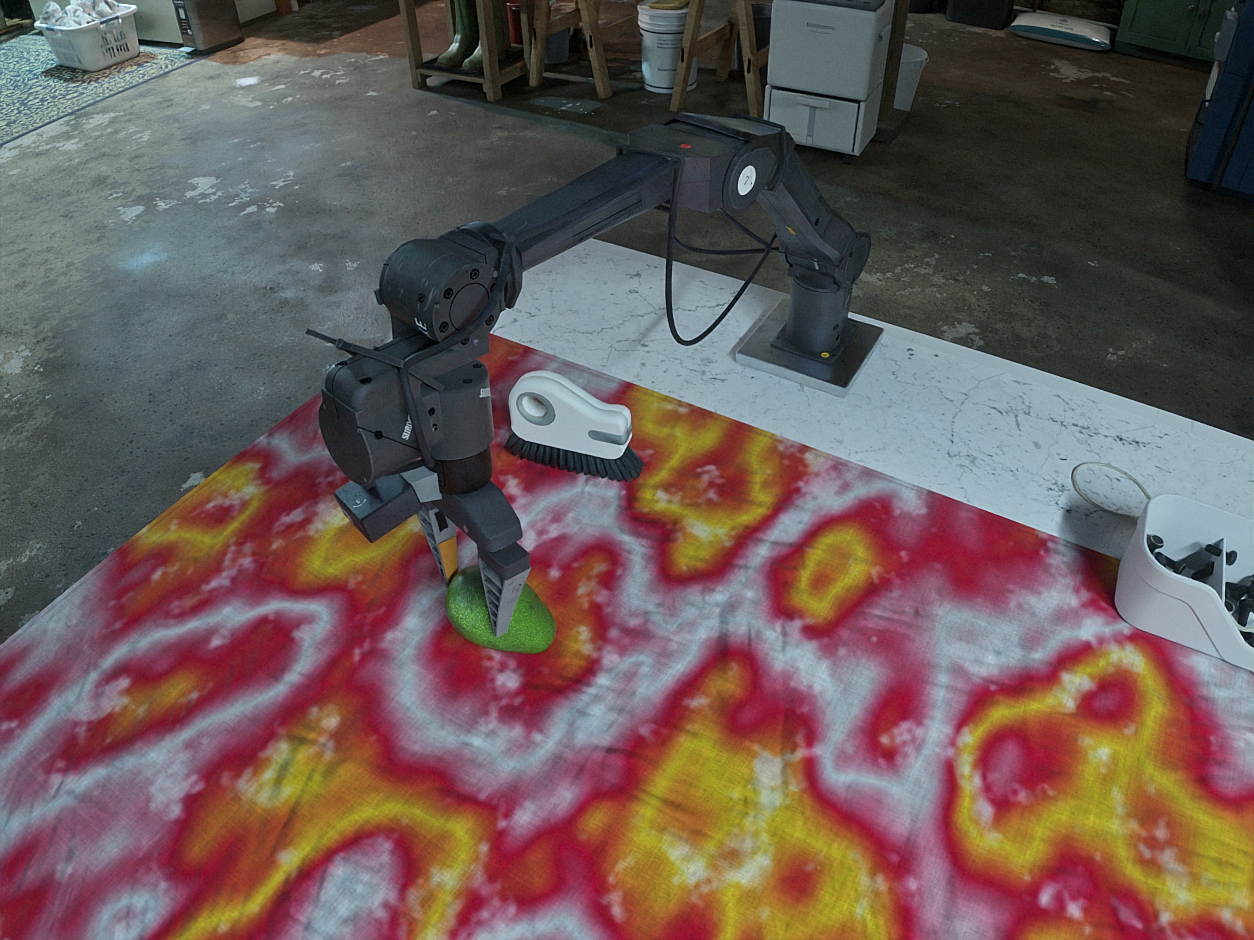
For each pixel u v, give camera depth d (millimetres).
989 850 564
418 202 2969
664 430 902
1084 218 2845
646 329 1045
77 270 2704
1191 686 653
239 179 3194
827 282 909
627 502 824
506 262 493
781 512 811
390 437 498
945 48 4329
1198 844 555
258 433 2041
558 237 544
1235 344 2277
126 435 2045
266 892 547
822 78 2958
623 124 3481
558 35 4022
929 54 4239
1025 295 2462
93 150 3548
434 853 571
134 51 4626
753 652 694
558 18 3779
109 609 729
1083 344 2273
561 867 564
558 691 669
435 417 532
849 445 882
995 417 912
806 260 903
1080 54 4341
